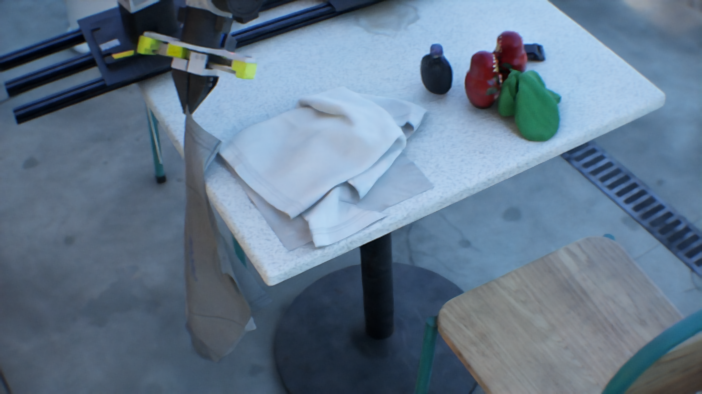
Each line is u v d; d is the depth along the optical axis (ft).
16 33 9.763
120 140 8.472
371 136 4.468
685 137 8.133
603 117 4.657
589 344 4.885
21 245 7.653
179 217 7.780
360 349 6.641
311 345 6.743
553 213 7.600
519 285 5.182
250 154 4.533
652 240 7.346
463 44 5.107
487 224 7.557
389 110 4.733
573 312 5.034
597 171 7.892
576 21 9.356
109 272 7.409
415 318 6.831
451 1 5.391
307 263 4.154
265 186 4.404
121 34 5.145
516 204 7.688
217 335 5.333
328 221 4.225
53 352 6.894
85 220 7.812
